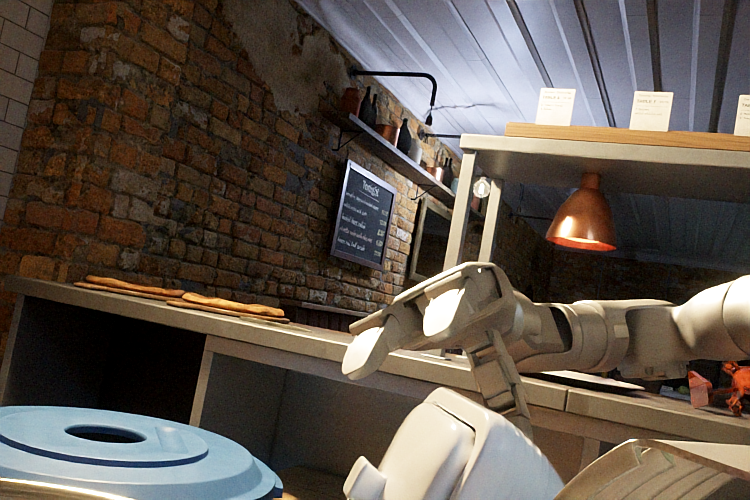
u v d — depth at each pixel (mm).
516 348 555
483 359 521
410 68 4703
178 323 1708
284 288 3928
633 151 1473
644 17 3442
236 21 3230
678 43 3707
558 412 1369
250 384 1860
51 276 2161
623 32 3694
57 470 960
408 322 464
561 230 1596
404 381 1498
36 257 2204
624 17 3499
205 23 3045
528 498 251
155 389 2279
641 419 1284
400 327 450
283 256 3897
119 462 1031
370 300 5053
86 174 2187
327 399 1961
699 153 1423
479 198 6476
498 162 1696
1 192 2257
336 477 1890
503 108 5205
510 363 509
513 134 1580
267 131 3588
